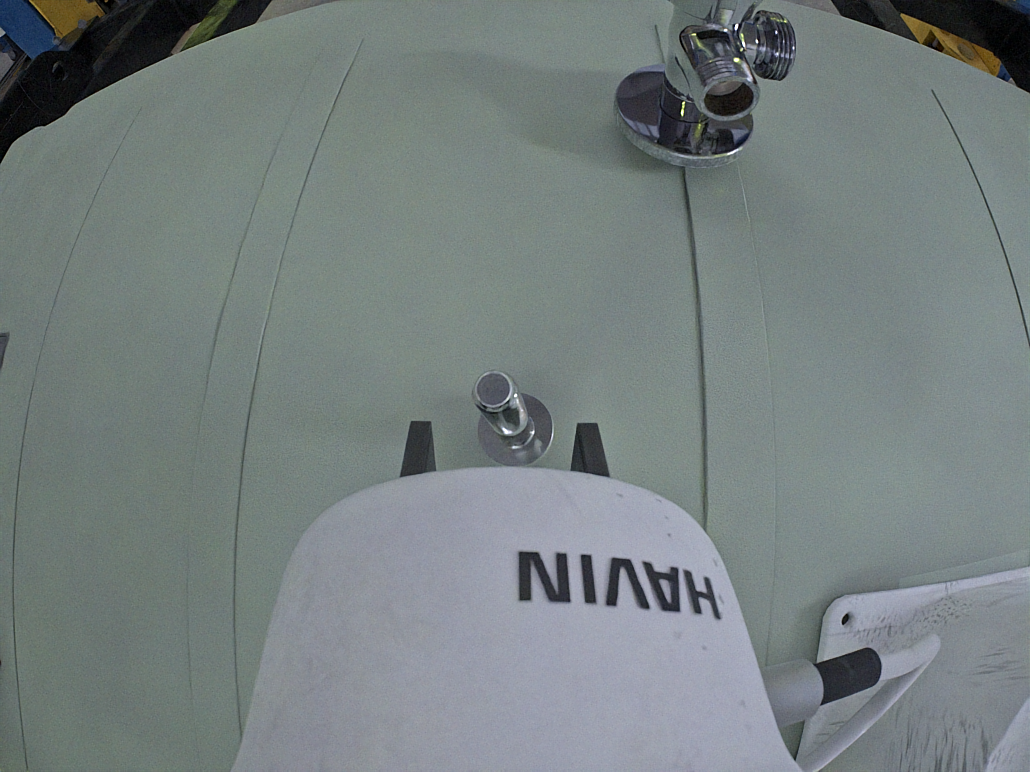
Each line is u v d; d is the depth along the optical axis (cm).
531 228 17.2
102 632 13.9
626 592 5.3
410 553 5.5
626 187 17.4
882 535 13.4
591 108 18.7
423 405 15.7
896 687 6.4
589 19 20.6
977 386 14.4
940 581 12.6
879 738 8.4
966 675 7.3
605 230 17.0
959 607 10.2
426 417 15.6
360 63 20.8
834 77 19.0
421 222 17.6
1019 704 5.1
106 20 46.9
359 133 19.2
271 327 16.9
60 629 13.9
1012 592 9.3
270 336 16.8
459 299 16.6
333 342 16.5
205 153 20.2
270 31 23.1
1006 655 6.6
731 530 13.9
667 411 15.1
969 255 15.9
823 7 102.1
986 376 14.4
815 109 18.3
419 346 16.2
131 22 43.3
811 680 5.8
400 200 18.0
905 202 16.8
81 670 13.3
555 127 18.5
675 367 15.5
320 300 17.0
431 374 16.0
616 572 5.5
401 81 20.0
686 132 15.9
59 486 15.8
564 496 6.4
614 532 6.0
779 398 15.0
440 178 18.1
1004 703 5.5
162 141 21.1
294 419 15.9
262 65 21.9
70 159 22.8
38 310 18.8
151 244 18.9
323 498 15.1
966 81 19.3
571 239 17.0
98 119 23.6
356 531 6.1
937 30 79.2
